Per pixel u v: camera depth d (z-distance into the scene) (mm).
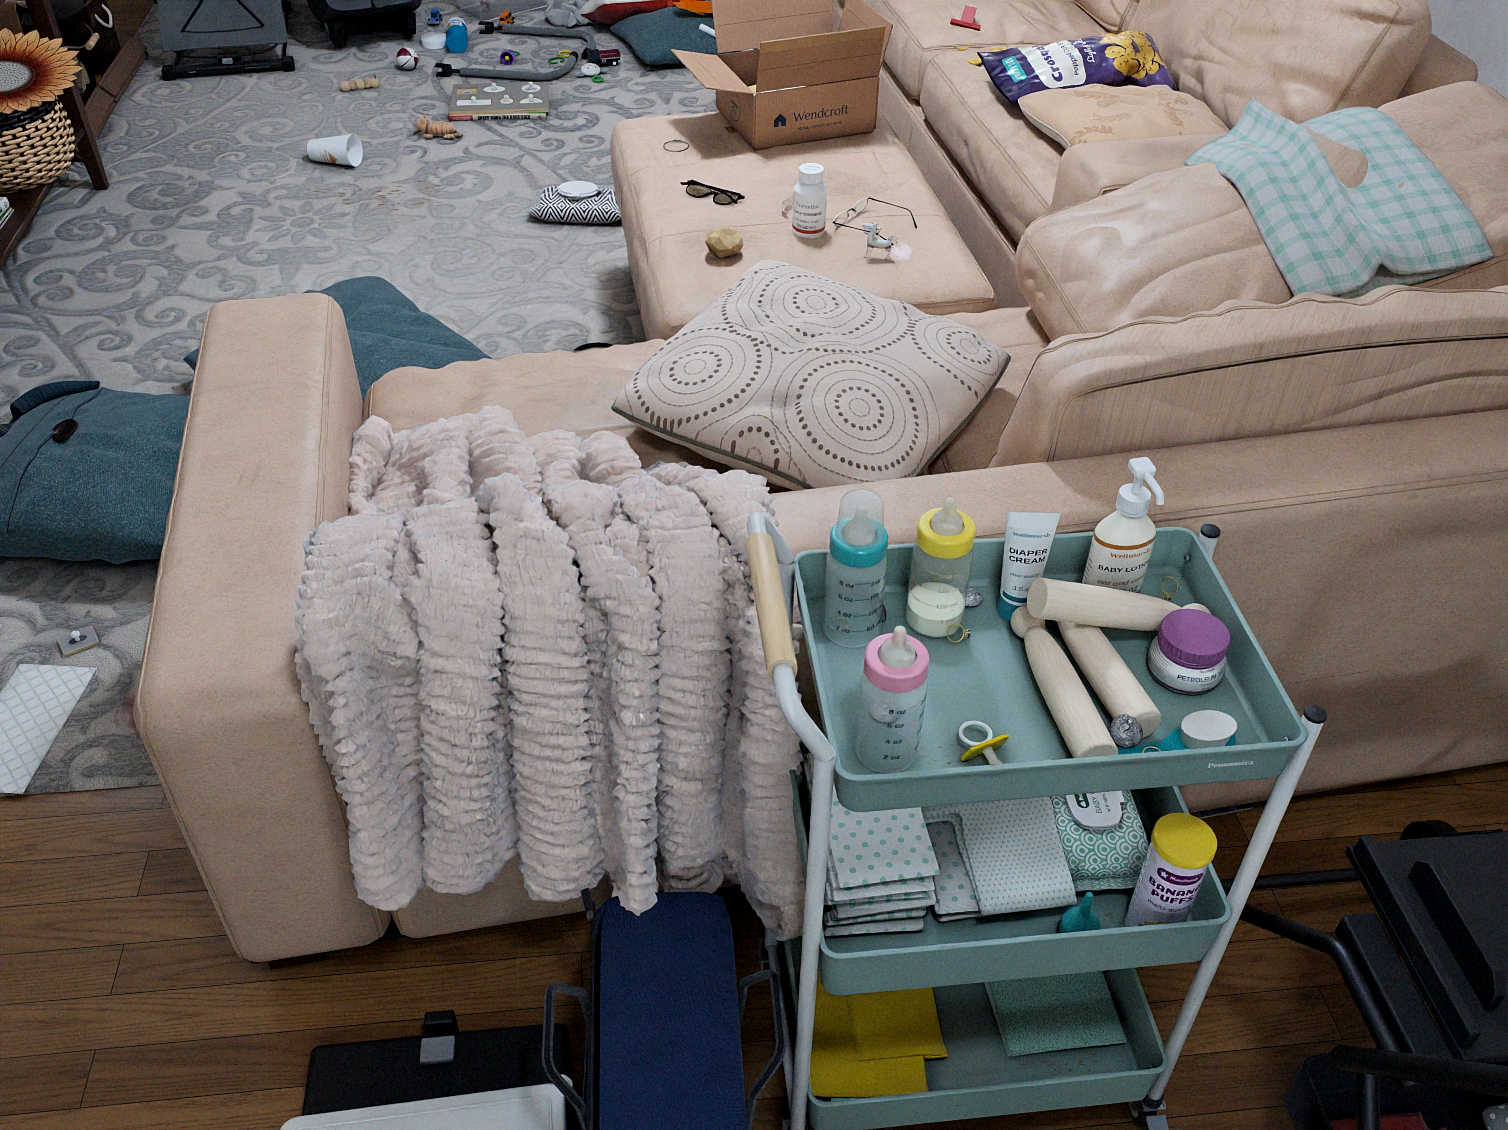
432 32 4598
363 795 1538
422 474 2045
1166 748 1297
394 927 1937
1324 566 1762
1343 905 2044
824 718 1260
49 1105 1783
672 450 2124
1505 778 2235
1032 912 1536
